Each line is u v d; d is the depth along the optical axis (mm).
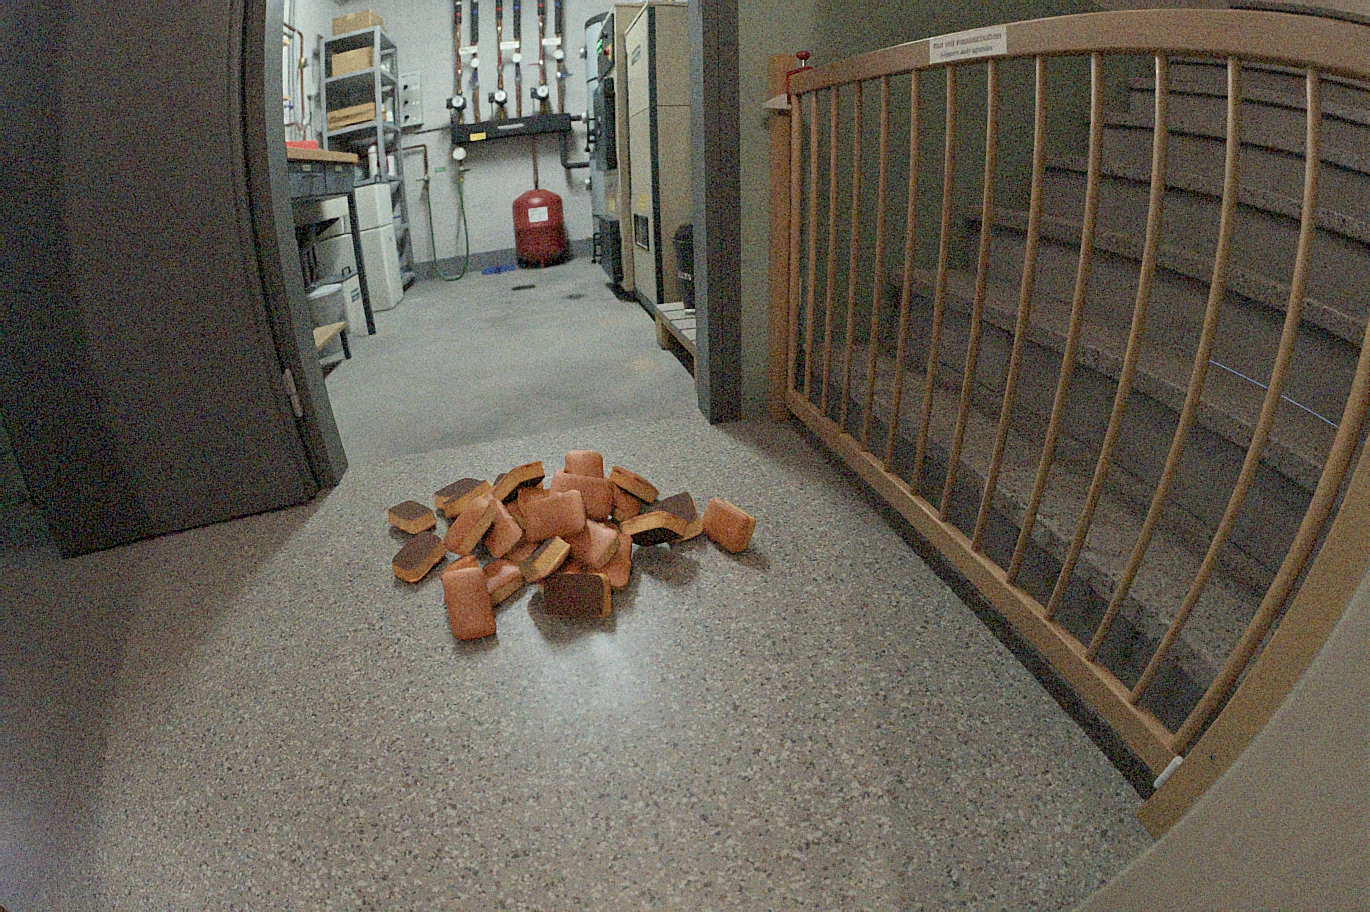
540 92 3201
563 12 3168
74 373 669
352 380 1807
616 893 444
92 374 699
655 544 957
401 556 872
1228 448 606
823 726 635
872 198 1261
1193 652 460
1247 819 101
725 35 989
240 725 547
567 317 2401
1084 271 501
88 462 750
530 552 898
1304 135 791
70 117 440
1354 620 78
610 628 791
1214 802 117
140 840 324
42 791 275
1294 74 825
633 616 814
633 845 496
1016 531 780
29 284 523
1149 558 601
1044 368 961
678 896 444
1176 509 693
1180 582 553
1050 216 1294
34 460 651
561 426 1402
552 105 3482
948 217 694
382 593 833
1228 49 254
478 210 3657
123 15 408
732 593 859
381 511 1053
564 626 792
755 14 984
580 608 790
